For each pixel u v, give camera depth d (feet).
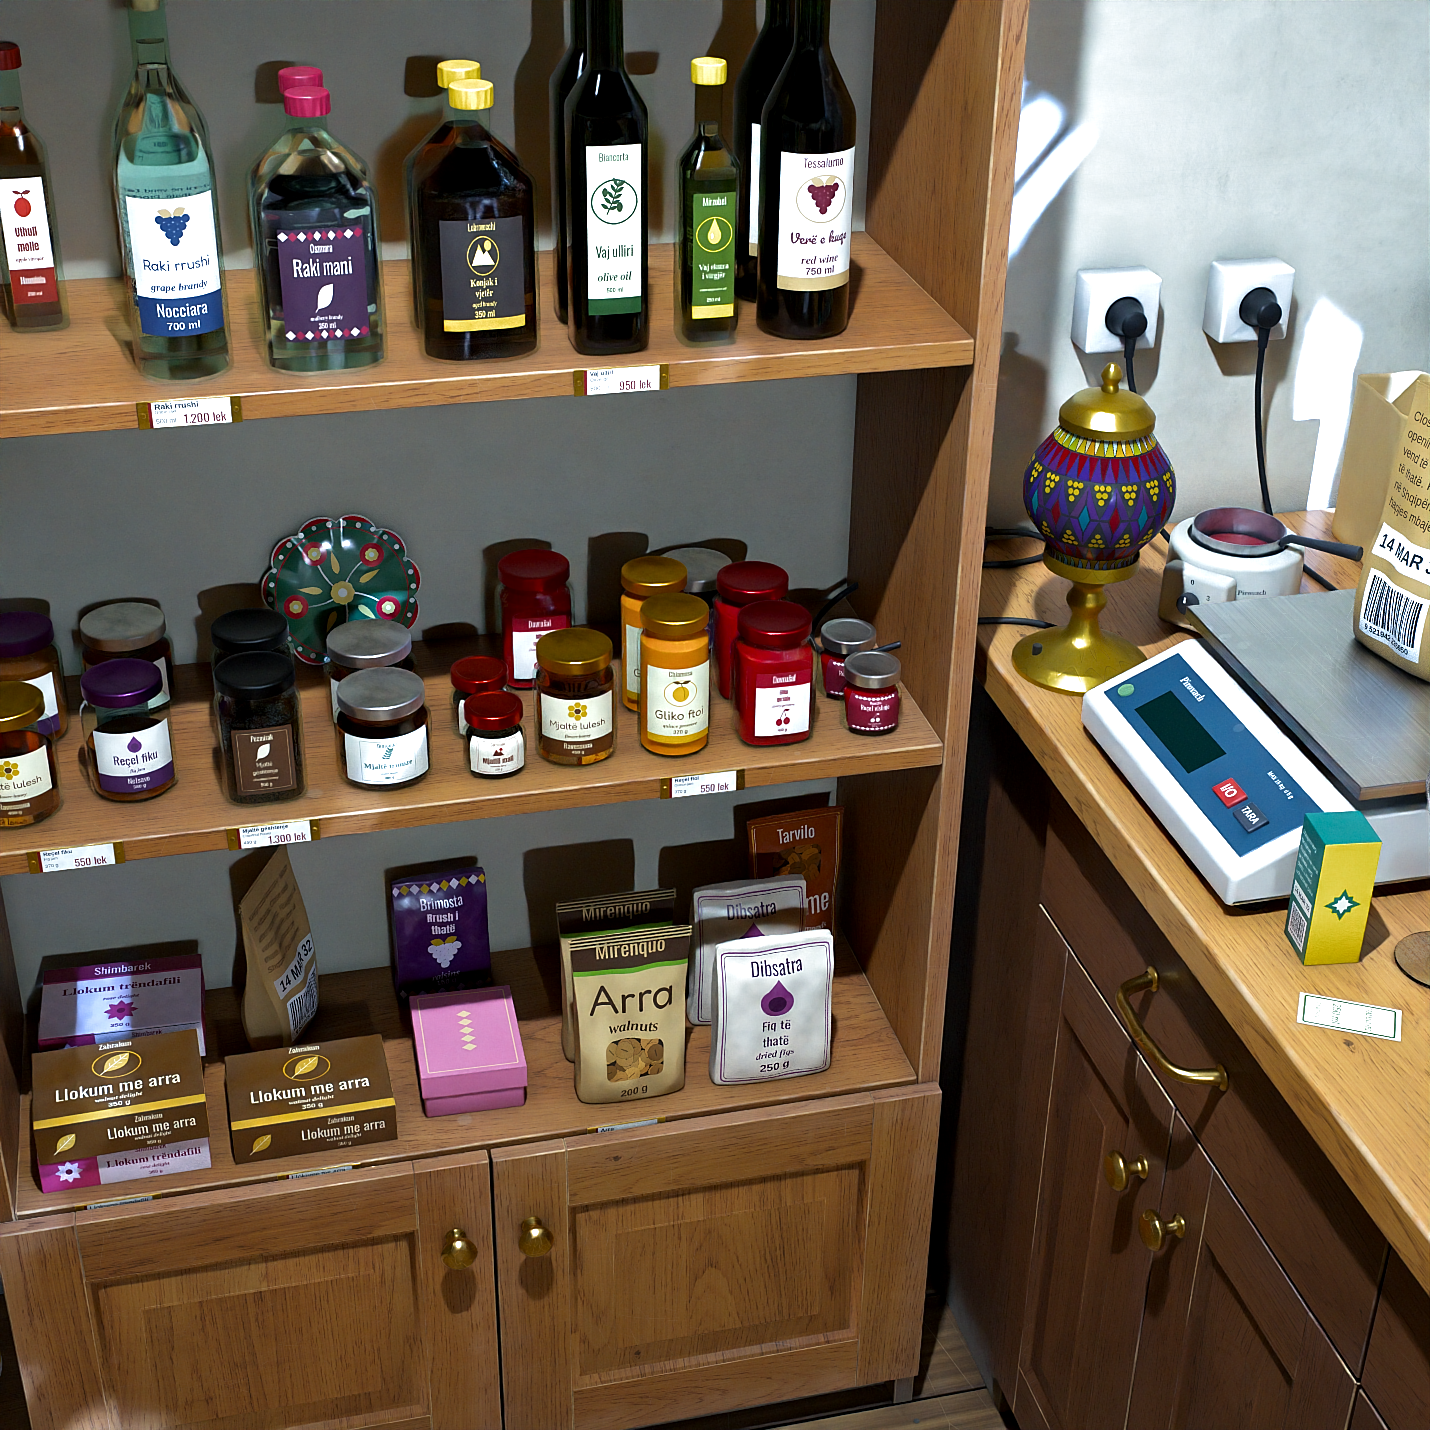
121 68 5.830
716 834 7.528
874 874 7.213
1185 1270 5.783
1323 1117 4.742
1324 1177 4.956
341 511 6.604
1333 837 5.011
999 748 6.928
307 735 6.348
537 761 6.240
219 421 5.342
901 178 6.192
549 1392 7.157
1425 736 5.396
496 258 5.396
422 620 6.850
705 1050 7.078
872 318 5.881
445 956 7.230
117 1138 6.375
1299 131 6.790
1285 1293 5.216
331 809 5.999
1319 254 7.020
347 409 5.415
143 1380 6.717
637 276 5.513
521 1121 6.758
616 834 7.426
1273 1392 5.376
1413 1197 4.460
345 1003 7.266
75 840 5.843
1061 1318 6.772
